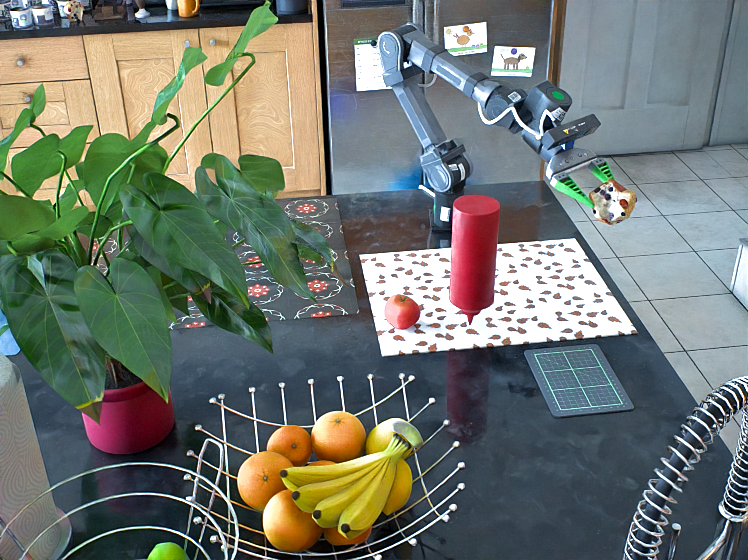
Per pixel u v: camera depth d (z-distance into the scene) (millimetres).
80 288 887
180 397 1444
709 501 1225
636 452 1313
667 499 704
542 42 3596
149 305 904
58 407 1427
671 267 3570
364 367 1505
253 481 1140
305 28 3556
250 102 3692
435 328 1597
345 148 3725
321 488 1077
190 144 3744
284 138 3791
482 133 3768
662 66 4337
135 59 3537
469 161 1885
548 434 1351
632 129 4477
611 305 1652
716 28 4256
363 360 1523
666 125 4489
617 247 3719
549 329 1588
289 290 1718
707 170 4370
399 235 1907
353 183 3812
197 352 1551
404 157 3780
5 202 844
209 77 1120
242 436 1360
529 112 1693
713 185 4221
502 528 1191
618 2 4145
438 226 1928
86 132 1051
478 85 1722
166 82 3604
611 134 4476
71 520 1215
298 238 1133
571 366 1493
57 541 1157
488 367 1499
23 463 1059
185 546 1061
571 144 1651
